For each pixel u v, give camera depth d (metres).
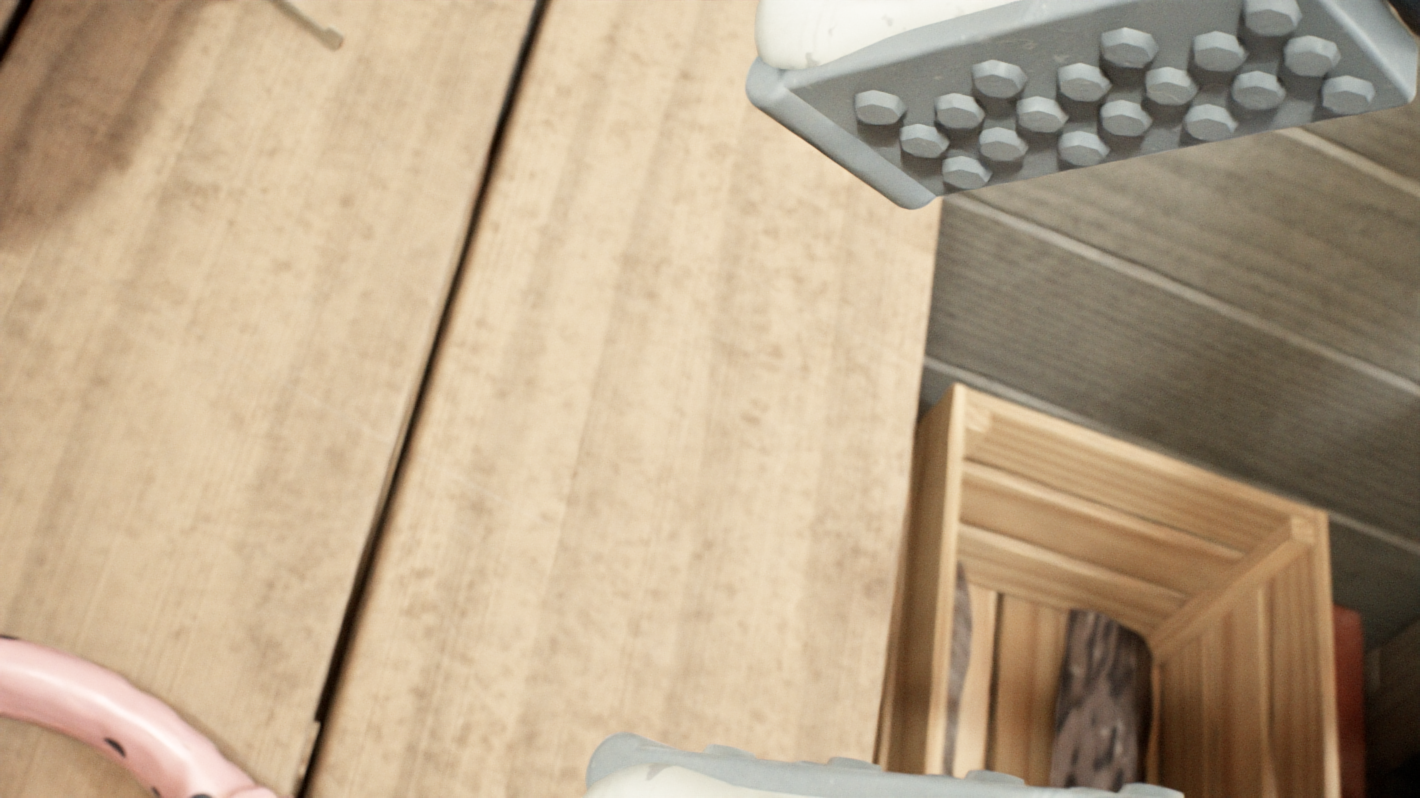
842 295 0.564
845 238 0.576
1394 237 1.296
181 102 0.515
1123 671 1.529
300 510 0.467
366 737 0.443
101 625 0.433
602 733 0.466
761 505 0.516
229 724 0.433
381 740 0.444
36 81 0.501
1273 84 0.101
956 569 1.528
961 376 1.493
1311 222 1.299
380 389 0.492
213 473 0.463
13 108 0.494
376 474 0.480
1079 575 1.573
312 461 0.475
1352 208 1.281
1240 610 1.538
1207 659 1.568
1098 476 1.459
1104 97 0.107
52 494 0.445
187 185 0.502
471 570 0.475
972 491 1.495
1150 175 1.290
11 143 0.489
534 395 0.508
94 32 0.516
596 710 0.468
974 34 0.104
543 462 0.499
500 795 0.448
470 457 0.492
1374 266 1.322
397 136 0.535
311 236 0.508
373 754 0.442
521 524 0.487
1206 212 1.308
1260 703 1.464
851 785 0.091
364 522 0.472
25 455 0.447
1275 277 1.348
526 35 1.278
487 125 0.549
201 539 0.453
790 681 0.492
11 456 0.446
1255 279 1.353
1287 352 1.408
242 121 0.519
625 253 0.543
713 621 0.493
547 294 0.526
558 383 0.513
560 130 0.558
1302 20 0.096
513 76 1.310
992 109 0.111
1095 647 1.524
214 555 0.452
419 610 0.465
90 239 0.483
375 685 0.451
